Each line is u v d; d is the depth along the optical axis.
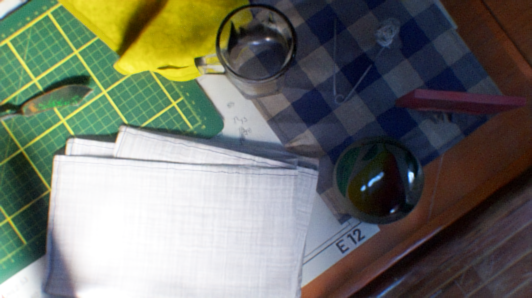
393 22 0.508
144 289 0.478
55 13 0.504
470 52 0.507
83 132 0.499
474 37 0.511
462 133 0.500
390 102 0.504
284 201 0.486
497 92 0.505
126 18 0.497
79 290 0.474
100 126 0.500
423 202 0.503
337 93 0.504
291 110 0.503
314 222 0.502
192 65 0.466
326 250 0.500
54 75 0.502
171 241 0.484
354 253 0.501
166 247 0.484
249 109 0.506
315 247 0.501
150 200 0.485
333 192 0.500
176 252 0.484
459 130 0.500
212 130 0.500
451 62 0.506
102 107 0.501
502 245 1.340
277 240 0.485
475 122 0.504
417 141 0.503
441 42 0.507
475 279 1.334
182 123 0.500
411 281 0.474
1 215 0.495
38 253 0.494
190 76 0.496
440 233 0.498
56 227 0.488
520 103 0.441
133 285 0.479
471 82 0.506
